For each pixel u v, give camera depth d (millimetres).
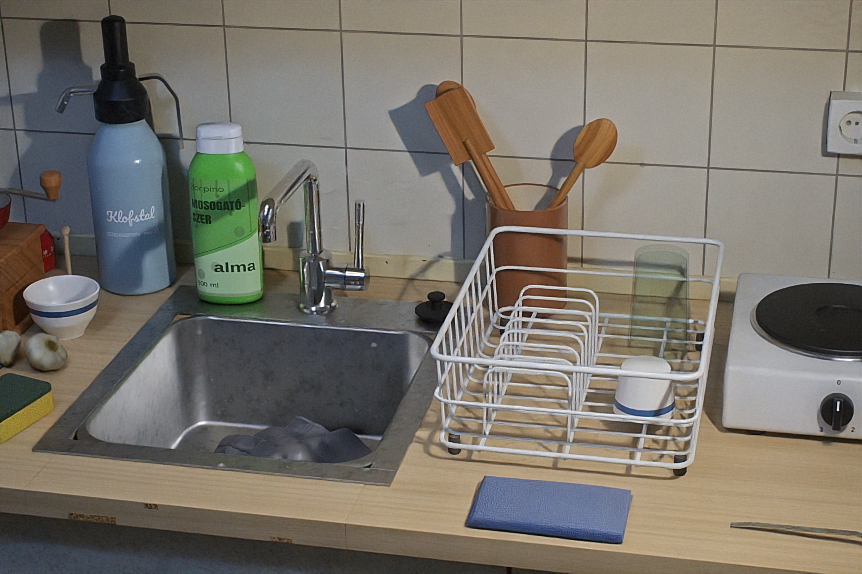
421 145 2048
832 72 1900
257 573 1656
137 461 1692
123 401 1859
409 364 1975
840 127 1930
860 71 1892
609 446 1656
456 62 1995
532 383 1839
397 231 2101
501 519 1557
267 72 2055
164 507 1617
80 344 1955
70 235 2202
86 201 2185
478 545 1553
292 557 1638
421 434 1735
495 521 1556
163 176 2052
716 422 1747
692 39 1921
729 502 1598
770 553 1514
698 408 1616
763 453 1684
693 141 1968
